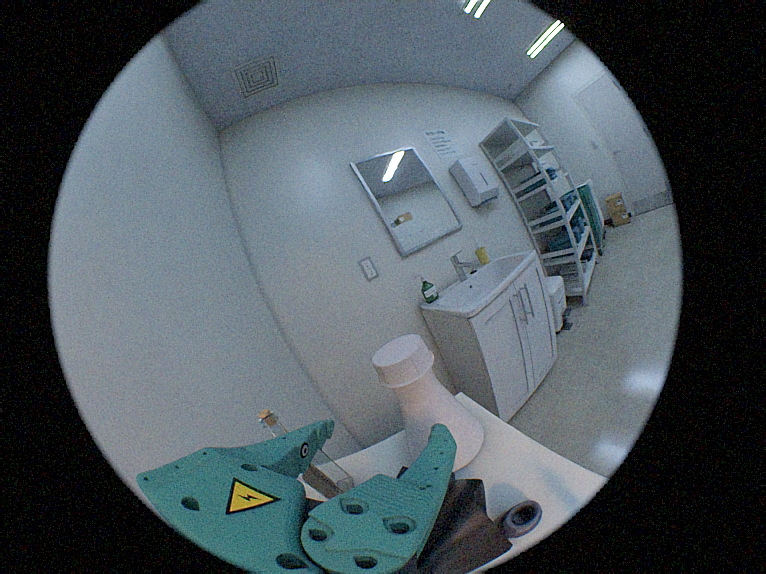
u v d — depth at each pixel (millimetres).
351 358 937
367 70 1003
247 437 270
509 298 634
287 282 925
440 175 1138
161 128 246
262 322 735
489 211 1183
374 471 174
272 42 445
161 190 292
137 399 85
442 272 1063
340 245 985
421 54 879
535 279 687
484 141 1189
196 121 539
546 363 672
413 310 1013
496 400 588
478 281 960
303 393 716
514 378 621
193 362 262
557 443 293
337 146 1042
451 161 1175
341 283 968
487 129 1343
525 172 1371
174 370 199
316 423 75
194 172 516
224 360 373
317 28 457
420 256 1050
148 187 232
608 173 808
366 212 1025
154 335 186
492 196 1092
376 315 980
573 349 678
